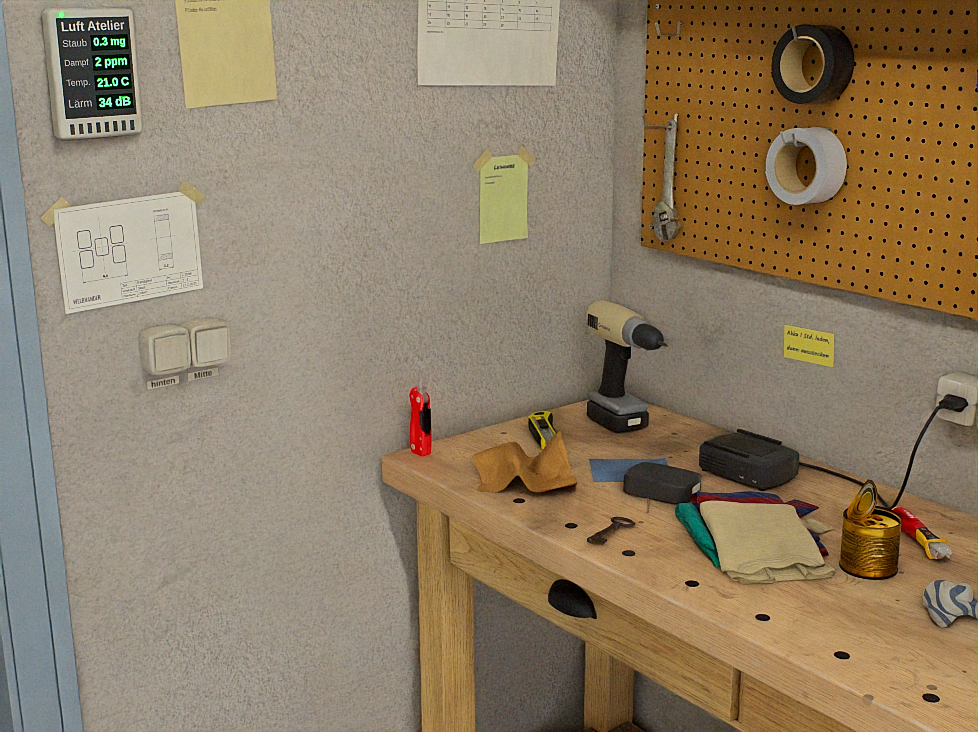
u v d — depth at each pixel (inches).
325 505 84.67
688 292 90.23
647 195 90.39
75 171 69.40
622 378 90.04
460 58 83.21
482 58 84.30
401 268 84.19
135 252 72.41
